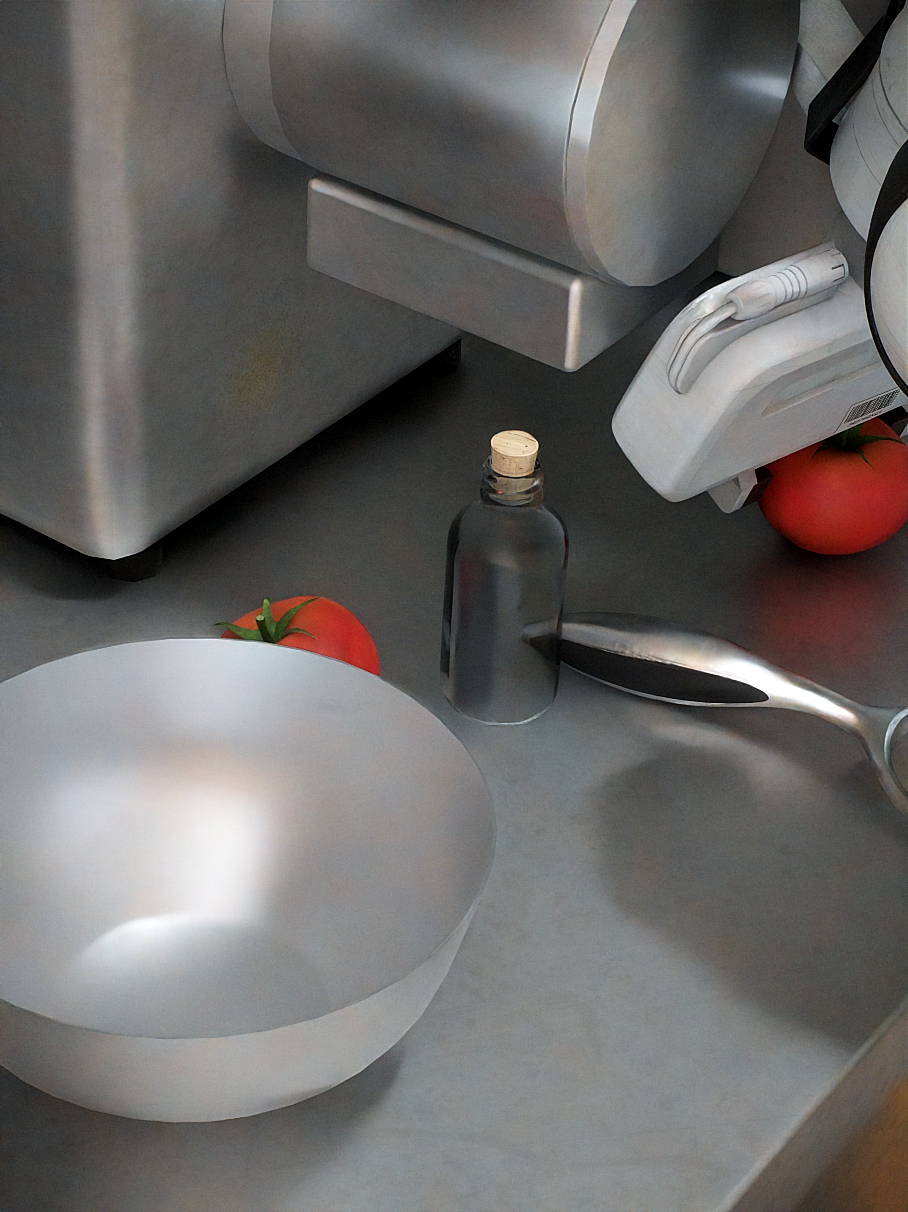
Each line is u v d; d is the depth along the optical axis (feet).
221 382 3.217
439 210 2.970
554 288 2.934
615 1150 2.609
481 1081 2.673
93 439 3.117
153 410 3.129
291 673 2.807
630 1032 2.734
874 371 3.140
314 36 2.896
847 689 3.188
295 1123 2.620
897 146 2.858
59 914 2.775
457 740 2.694
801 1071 2.701
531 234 2.883
